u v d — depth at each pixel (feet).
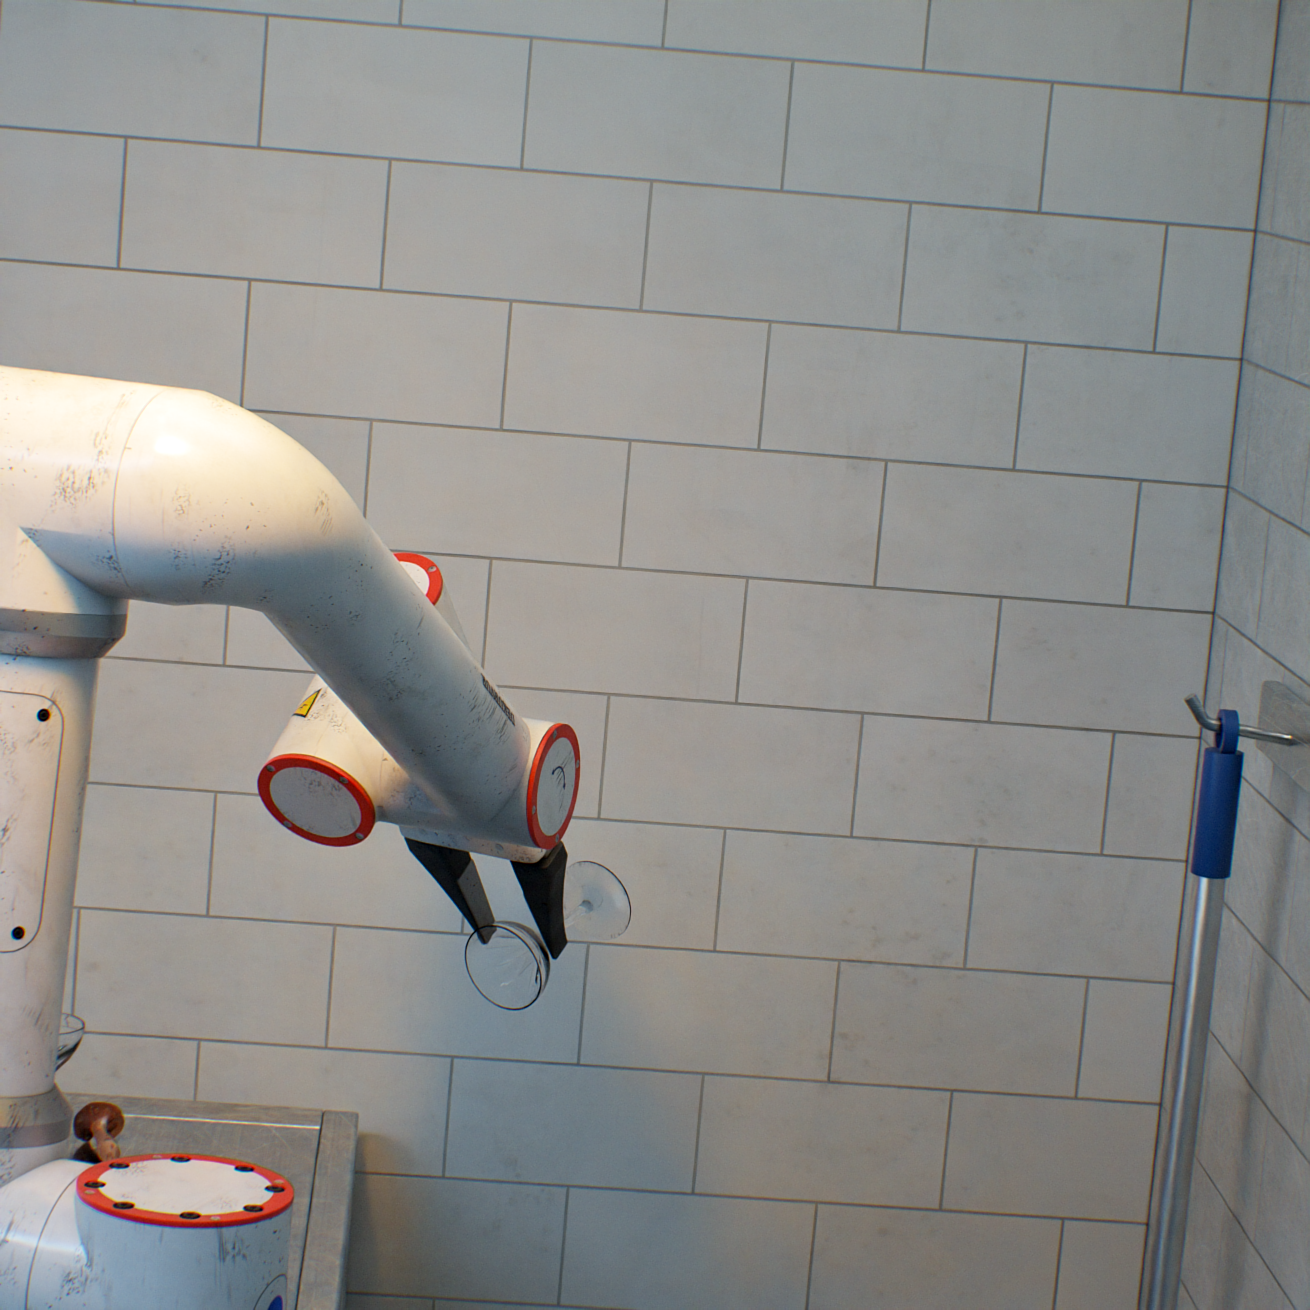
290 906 9.433
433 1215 9.584
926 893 9.517
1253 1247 8.511
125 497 6.259
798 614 9.383
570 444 9.282
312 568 6.375
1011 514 9.371
